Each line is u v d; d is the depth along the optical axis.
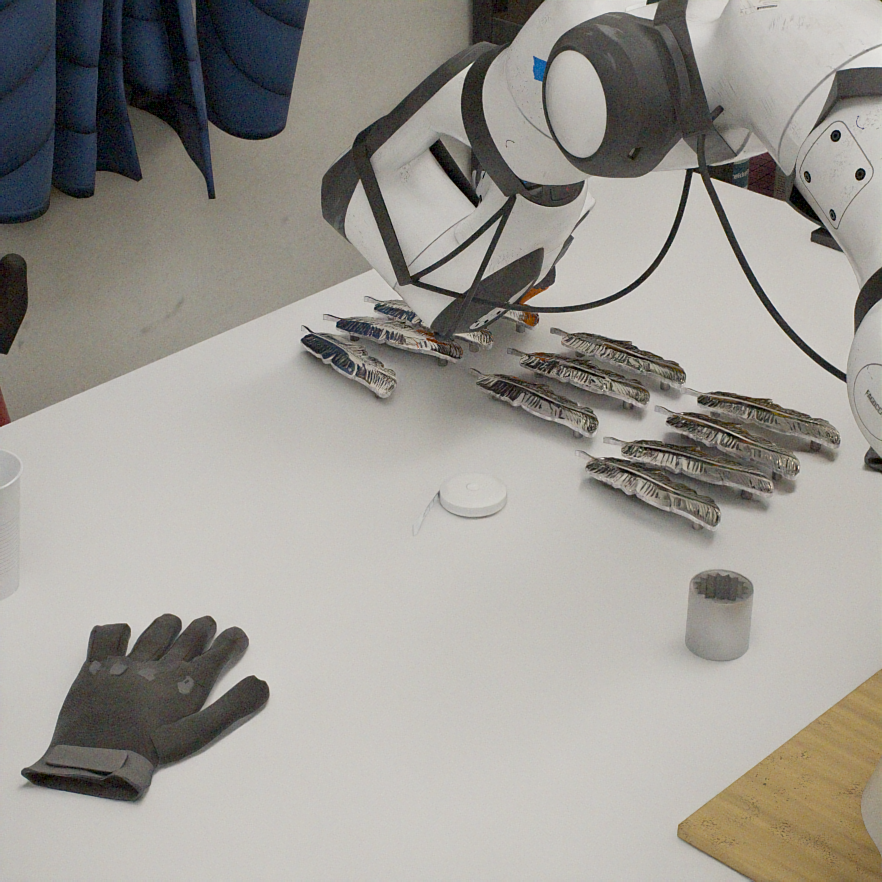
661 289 1.996
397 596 1.528
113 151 2.256
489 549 1.585
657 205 2.179
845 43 1.175
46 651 1.465
